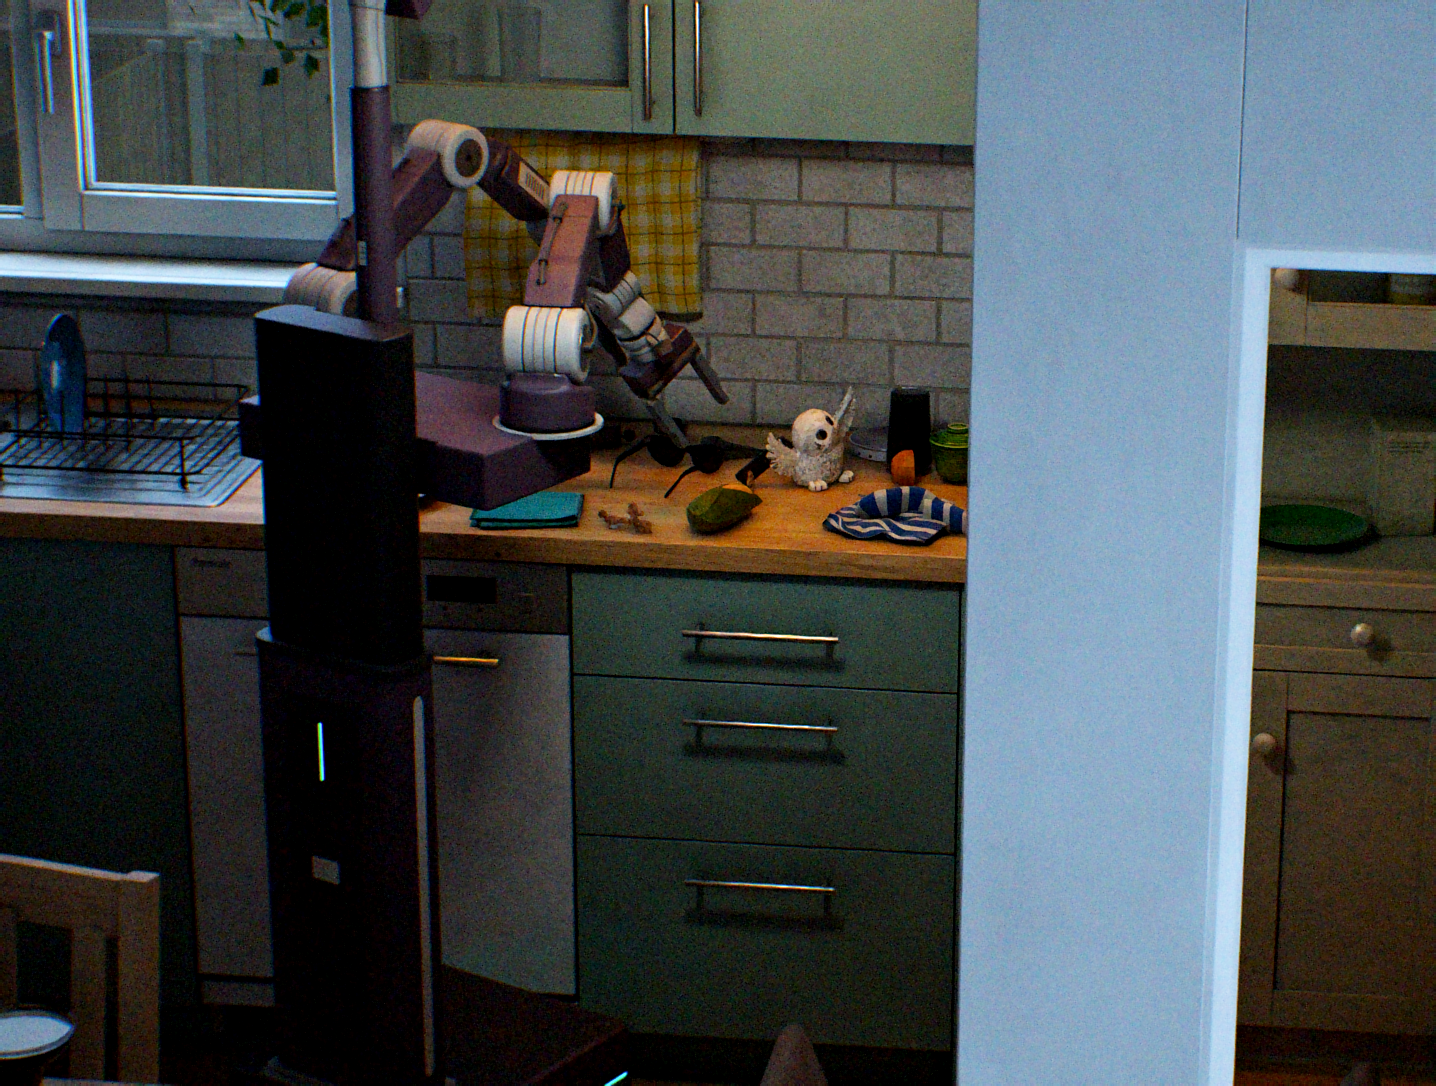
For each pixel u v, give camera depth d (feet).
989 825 5.639
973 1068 5.776
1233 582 5.477
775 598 16.651
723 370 18.380
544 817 17.122
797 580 16.612
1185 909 5.651
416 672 14.989
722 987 17.316
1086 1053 5.748
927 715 16.762
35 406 18.548
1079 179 5.296
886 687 16.738
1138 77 5.239
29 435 17.613
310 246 18.835
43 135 18.710
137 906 13.066
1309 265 5.326
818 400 18.380
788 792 16.956
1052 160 5.291
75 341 17.918
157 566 16.907
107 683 17.124
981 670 5.557
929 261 18.091
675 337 16.643
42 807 17.368
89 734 17.219
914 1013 17.259
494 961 17.392
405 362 14.631
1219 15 5.198
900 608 16.606
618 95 16.840
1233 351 5.357
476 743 17.034
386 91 14.655
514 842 17.180
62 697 17.171
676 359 16.668
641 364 16.599
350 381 14.606
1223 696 5.534
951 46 16.610
